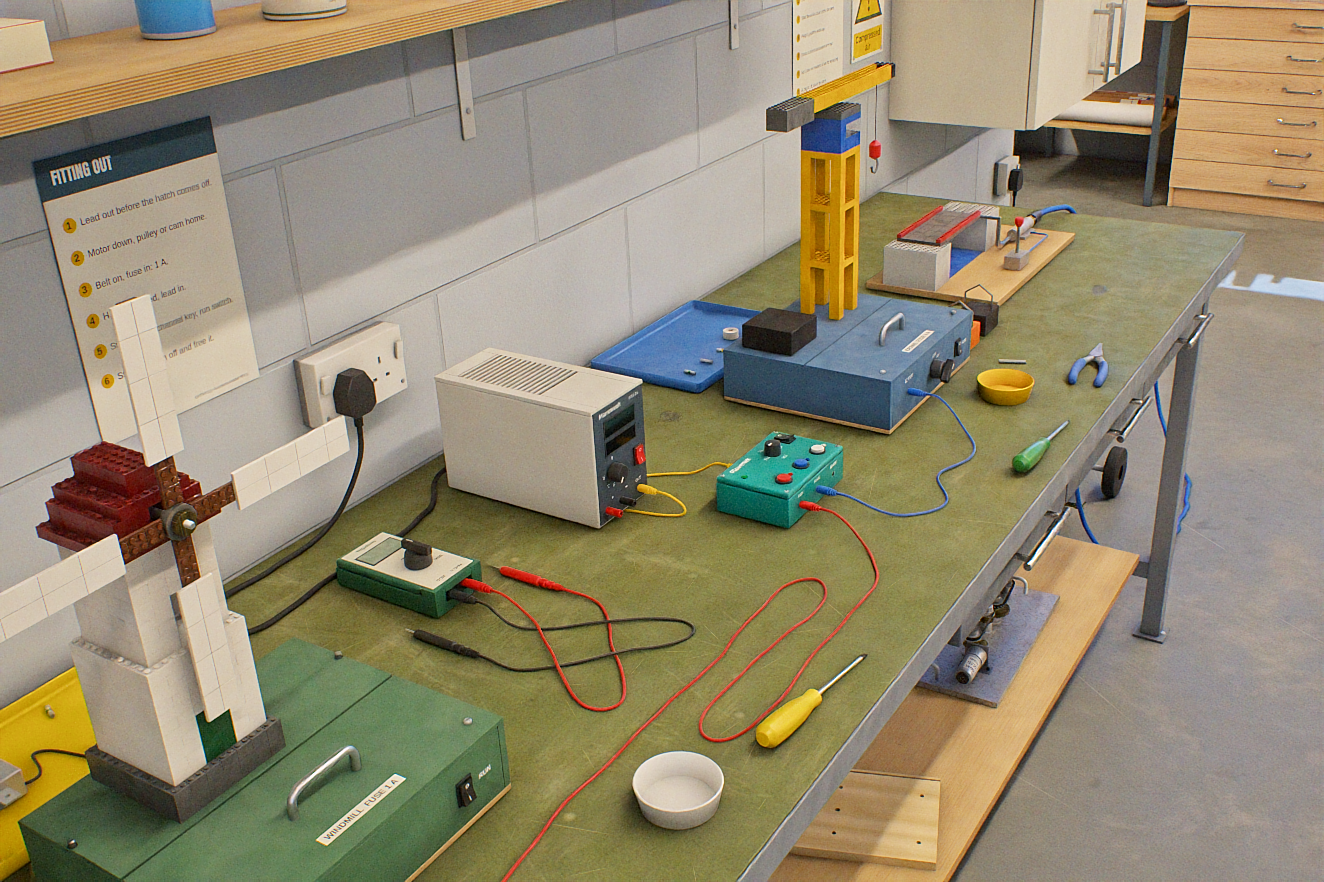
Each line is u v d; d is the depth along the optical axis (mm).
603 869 1120
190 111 1394
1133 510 3446
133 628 1020
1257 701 2722
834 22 2586
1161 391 4096
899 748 2332
